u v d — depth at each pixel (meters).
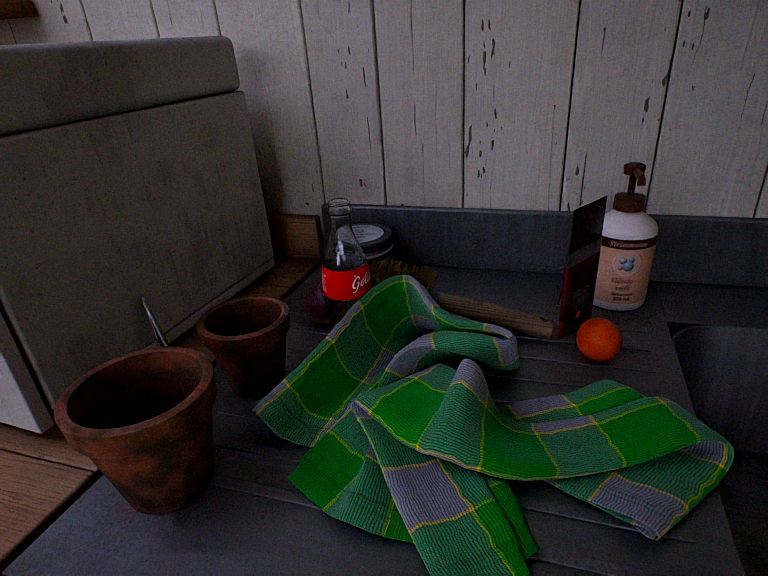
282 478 0.421
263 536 0.372
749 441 0.627
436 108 0.689
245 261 0.715
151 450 0.352
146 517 0.394
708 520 0.361
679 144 0.622
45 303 0.451
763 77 0.567
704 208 0.646
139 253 0.541
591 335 0.515
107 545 0.374
